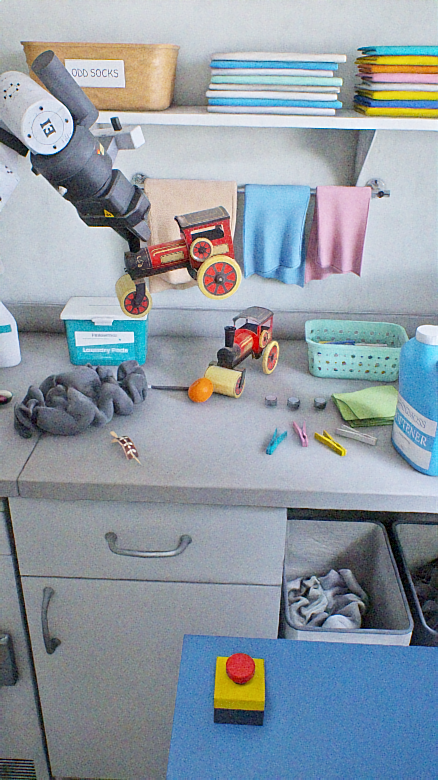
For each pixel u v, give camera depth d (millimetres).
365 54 1232
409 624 1316
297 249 1394
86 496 1052
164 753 1365
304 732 878
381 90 1172
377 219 1461
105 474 1059
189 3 1285
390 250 1492
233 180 1370
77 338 1391
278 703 917
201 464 1090
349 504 1041
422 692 938
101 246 1511
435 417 1023
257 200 1374
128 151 1414
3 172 806
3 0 1294
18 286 1563
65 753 1376
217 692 870
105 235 1499
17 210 1481
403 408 1094
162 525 1092
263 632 1196
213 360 1469
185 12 1292
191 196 1369
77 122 836
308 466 1091
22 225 1496
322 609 1467
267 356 1369
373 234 1476
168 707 1299
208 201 1372
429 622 1434
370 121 1144
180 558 1123
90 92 1169
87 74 1150
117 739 1349
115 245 1509
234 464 1092
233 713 875
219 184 1362
